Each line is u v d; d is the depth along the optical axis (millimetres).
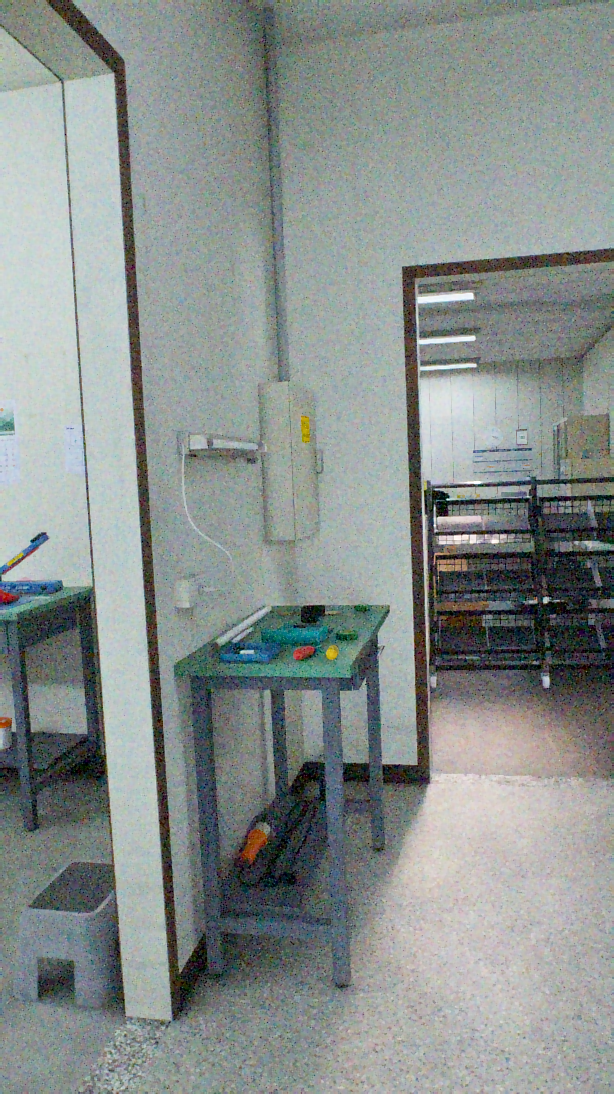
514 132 3092
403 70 3151
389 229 3221
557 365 11200
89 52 1682
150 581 1902
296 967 2173
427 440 11655
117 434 1855
